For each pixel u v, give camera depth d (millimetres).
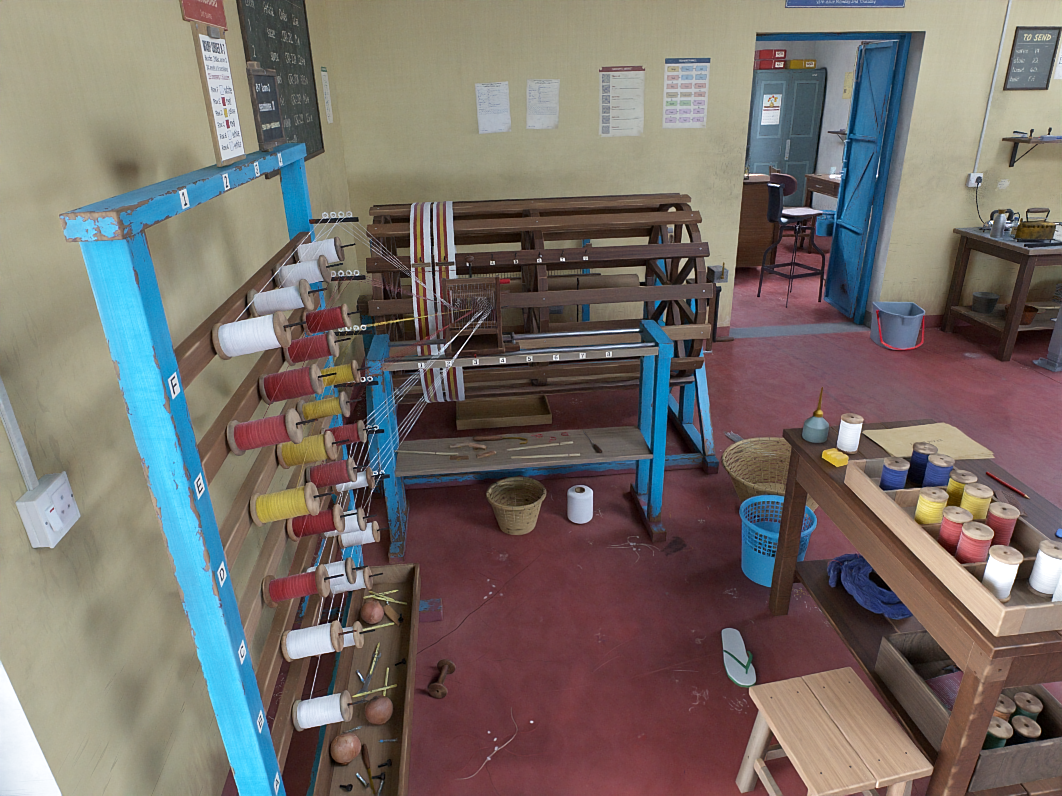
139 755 1403
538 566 2811
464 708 2172
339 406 1669
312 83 3543
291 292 1339
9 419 1060
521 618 2538
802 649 2360
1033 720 1685
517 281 4249
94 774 1238
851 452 2110
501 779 1943
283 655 1405
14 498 1076
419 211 3127
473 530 3052
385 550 2934
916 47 4600
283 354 1581
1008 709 1718
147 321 920
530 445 2948
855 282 5411
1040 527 1744
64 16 1294
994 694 1468
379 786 1709
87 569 1266
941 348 4946
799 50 8963
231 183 1278
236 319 1163
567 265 3870
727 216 4860
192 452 1039
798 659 2319
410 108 4380
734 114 4588
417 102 4370
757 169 9038
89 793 1217
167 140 1738
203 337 1114
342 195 4307
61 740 1150
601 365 3177
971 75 4633
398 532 2880
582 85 4426
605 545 2928
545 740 2058
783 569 2423
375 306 2932
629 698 2192
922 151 4809
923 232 5049
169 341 983
